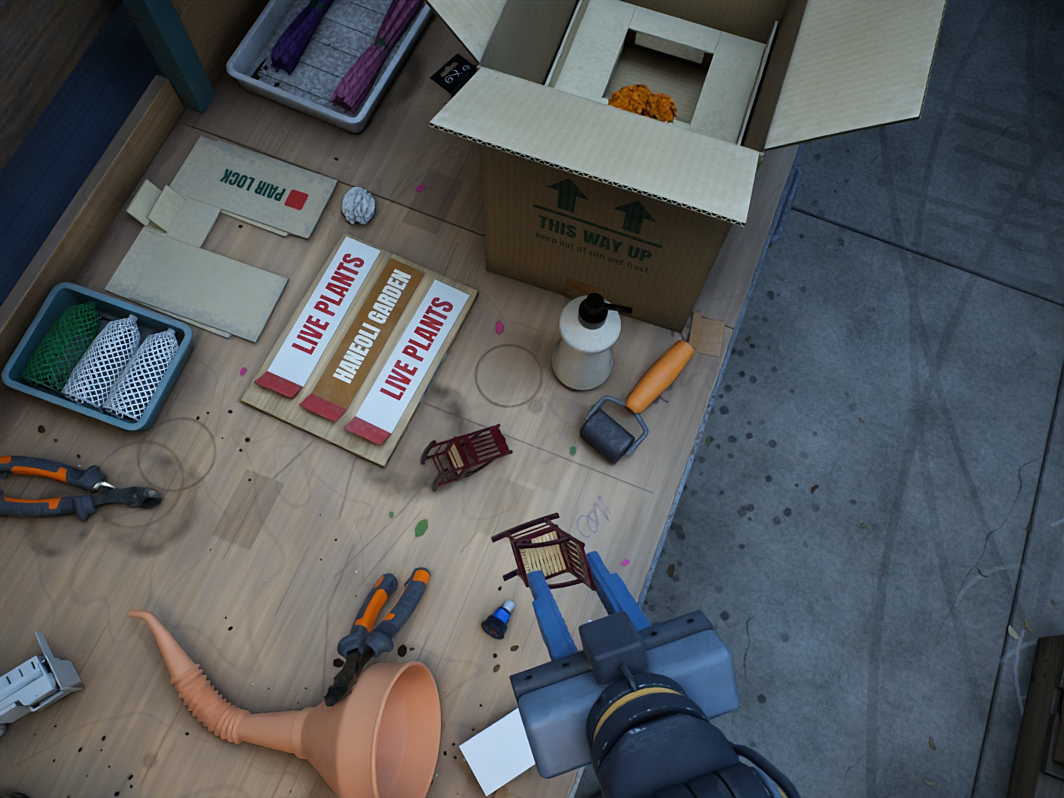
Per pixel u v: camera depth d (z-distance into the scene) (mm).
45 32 928
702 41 1095
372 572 949
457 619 937
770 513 1913
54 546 946
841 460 1958
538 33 910
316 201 1086
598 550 966
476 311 1054
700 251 872
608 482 992
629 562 963
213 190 1085
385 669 815
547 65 1013
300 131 1127
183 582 939
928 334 2067
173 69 1055
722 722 1769
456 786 884
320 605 936
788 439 1969
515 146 637
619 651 487
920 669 1817
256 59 1149
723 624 1832
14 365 971
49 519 955
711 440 1961
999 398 2021
